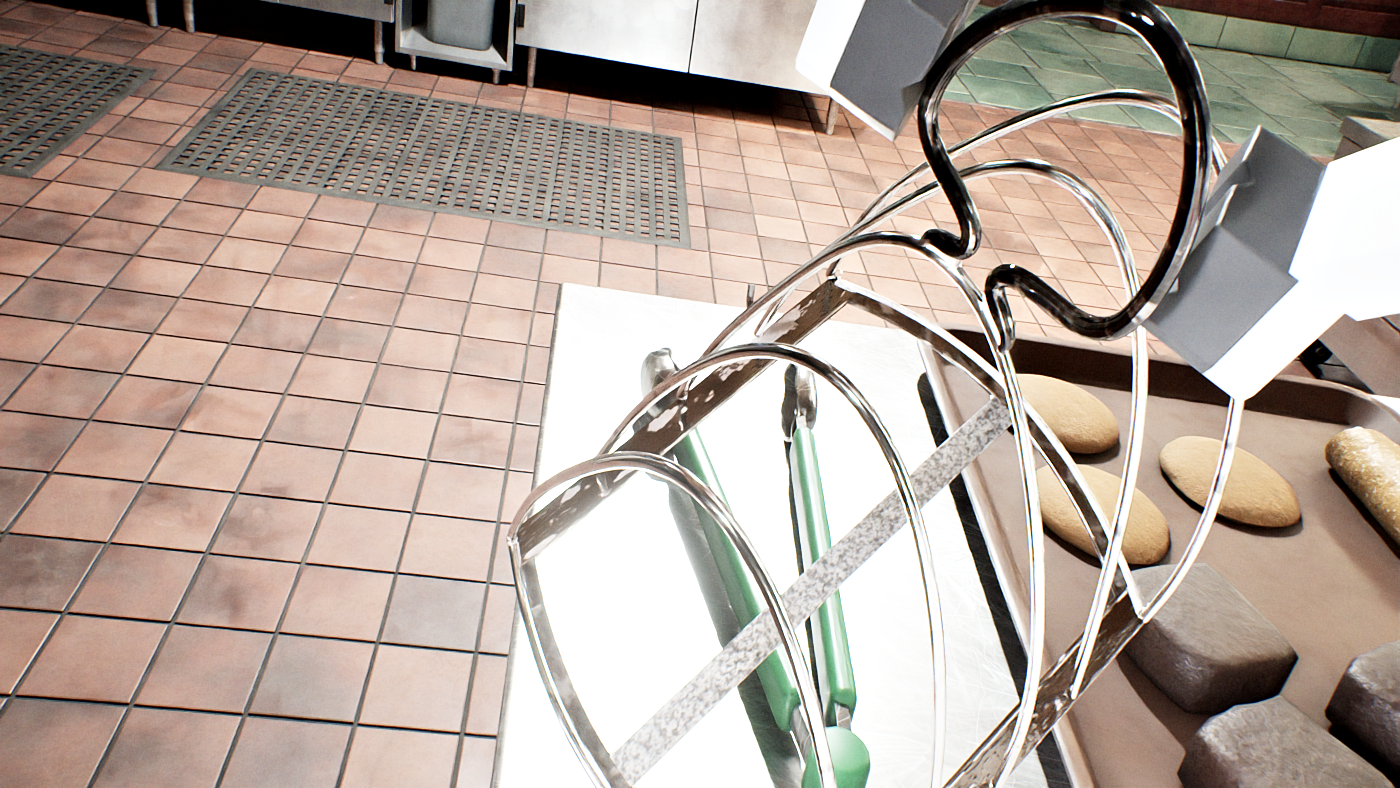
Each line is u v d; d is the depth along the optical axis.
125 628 1.766
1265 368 0.124
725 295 3.049
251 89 3.697
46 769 1.548
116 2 4.191
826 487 0.671
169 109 3.464
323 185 3.188
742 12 4.022
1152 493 0.717
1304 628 0.629
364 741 1.661
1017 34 6.263
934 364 0.772
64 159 3.066
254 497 2.064
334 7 3.972
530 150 3.669
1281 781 0.487
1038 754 0.524
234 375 2.368
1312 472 0.773
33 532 1.906
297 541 1.986
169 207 2.938
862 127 4.462
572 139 3.815
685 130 4.096
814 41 0.132
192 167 3.157
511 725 0.487
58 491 1.997
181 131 3.345
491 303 2.800
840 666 0.508
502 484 2.212
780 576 0.597
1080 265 3.636
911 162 4.206
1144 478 0.731
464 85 4.097
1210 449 0.749
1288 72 6.515
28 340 2.355
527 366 2.584
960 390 0.786
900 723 0.525
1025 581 0.620
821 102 4.647
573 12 4.003
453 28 4.129
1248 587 0.652
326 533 2.014
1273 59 6.751
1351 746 0.558
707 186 3.686
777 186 3.785
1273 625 0.575
